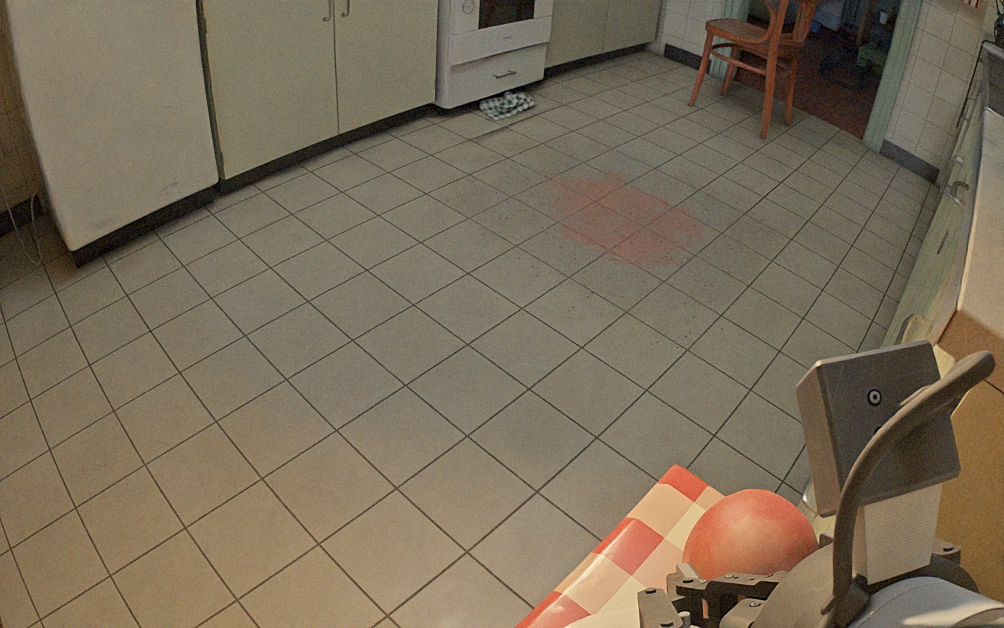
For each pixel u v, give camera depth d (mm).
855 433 145
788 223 2135
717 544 284
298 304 1650
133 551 1059
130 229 1811
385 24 2113
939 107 2432
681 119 2768
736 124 2805
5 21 1242
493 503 1234
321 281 1727
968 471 362
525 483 1275
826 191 2374
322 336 1565
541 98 2809
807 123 2966
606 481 1285
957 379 109
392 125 2484
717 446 1362
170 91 1604
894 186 2523
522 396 1455
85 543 1050
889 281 1913
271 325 1583
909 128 2617
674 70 3337
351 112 2225
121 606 963
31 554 999
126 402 1346
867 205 2329
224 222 1928
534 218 2022
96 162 1530
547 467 1308
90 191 1559
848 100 3434
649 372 1532
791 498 1250
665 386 1499
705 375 1533
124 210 1681
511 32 2484
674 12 3320
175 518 1134
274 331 1567
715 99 3040
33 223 1875
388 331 1593
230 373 1448
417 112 2546
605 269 1839
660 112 2806
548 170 2274
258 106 1919
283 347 1526
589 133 2549
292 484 1232
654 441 1370
